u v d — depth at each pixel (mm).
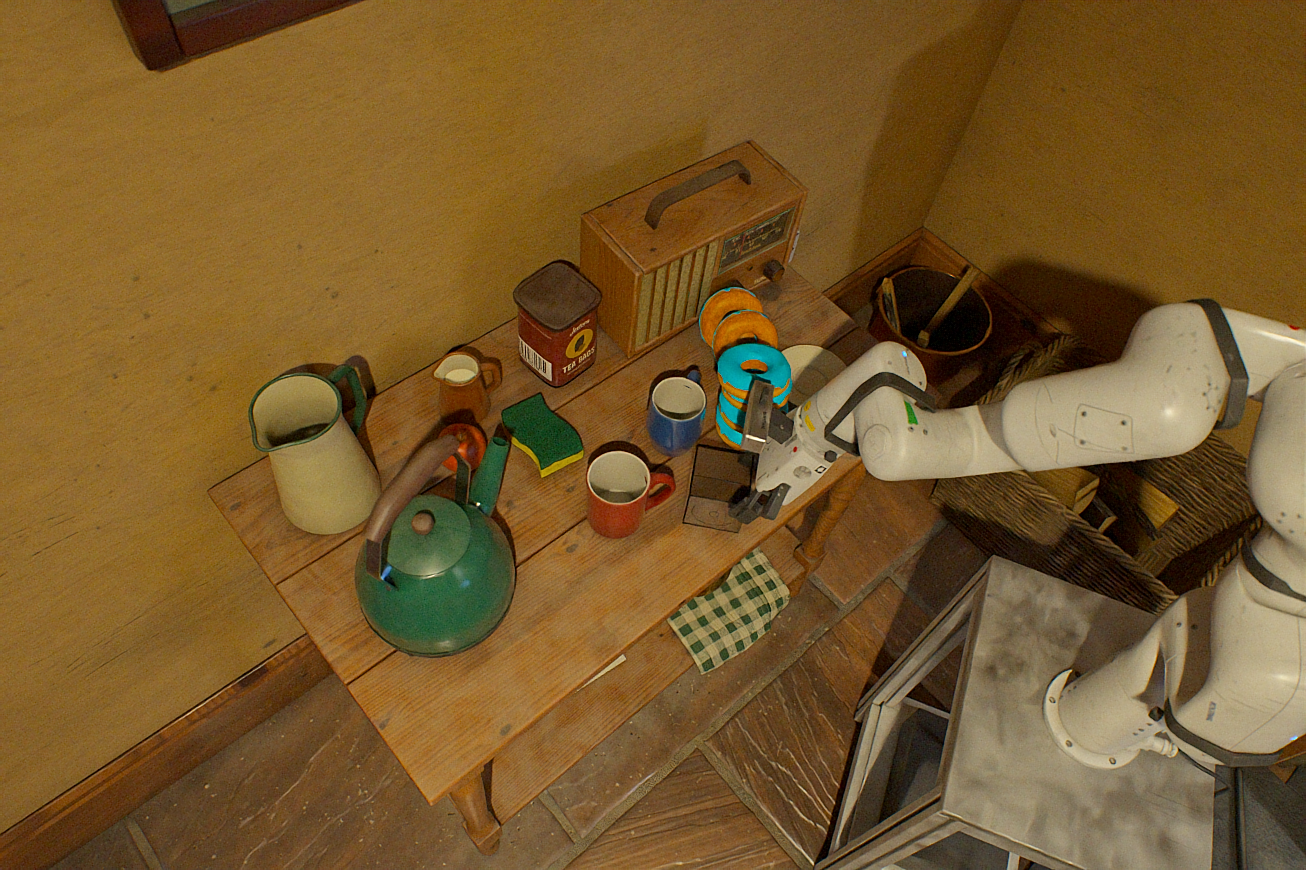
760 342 1308
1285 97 1597
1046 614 1224
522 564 1146
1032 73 1930
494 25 994
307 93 897
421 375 1284
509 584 1060
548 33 1055
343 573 1115
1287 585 761
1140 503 2019
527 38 1038
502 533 1079
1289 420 693
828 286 2220
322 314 1119
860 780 1640
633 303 1227
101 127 785
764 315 1305
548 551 1159
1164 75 1731
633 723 1792
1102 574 1799
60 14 705
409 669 1060
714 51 1286
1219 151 1728
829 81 1557
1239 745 835
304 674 1703
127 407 1013
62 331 894
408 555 968
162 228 891
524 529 1172
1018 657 1186
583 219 1225
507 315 1386
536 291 1213
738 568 1798
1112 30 1759
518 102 1097
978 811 1076
